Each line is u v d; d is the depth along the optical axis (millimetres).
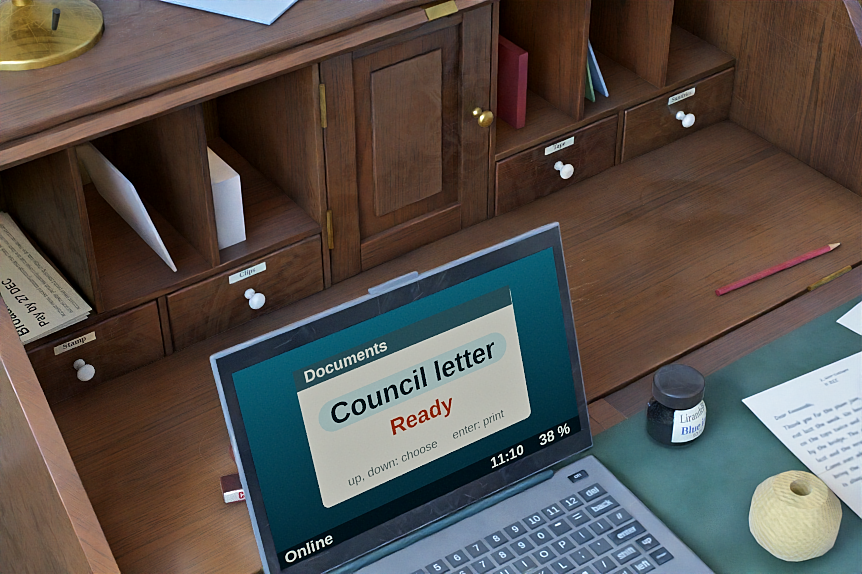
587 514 1243
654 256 1553
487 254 1188
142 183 1486
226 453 1323
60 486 1132
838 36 1581
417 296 1163
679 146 1721
